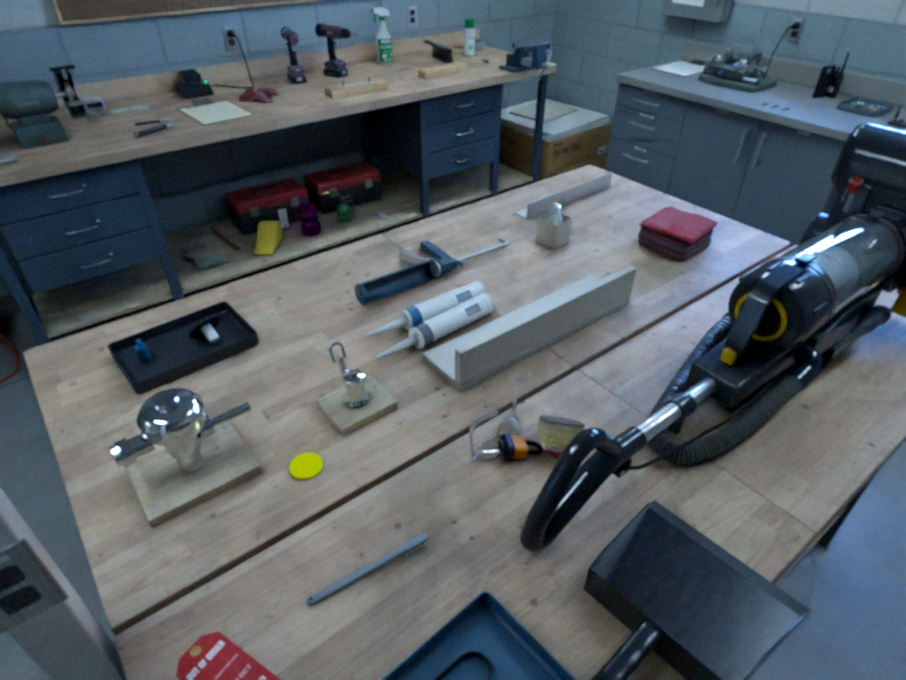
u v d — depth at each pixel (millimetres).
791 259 1030
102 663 761
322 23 3194
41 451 2220
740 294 1037
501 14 3877
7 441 2259
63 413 1113
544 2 4047
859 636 1687
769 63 3009
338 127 3546
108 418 1103
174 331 1316
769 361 1041
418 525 922
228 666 752
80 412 1116
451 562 871
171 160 3055
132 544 892
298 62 3185
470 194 3623
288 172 3486
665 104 3096
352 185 3385
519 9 3946
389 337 1309
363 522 925
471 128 3308
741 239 1692
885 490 2101
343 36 2985
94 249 2402
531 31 4097
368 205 3486
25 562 617
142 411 893
